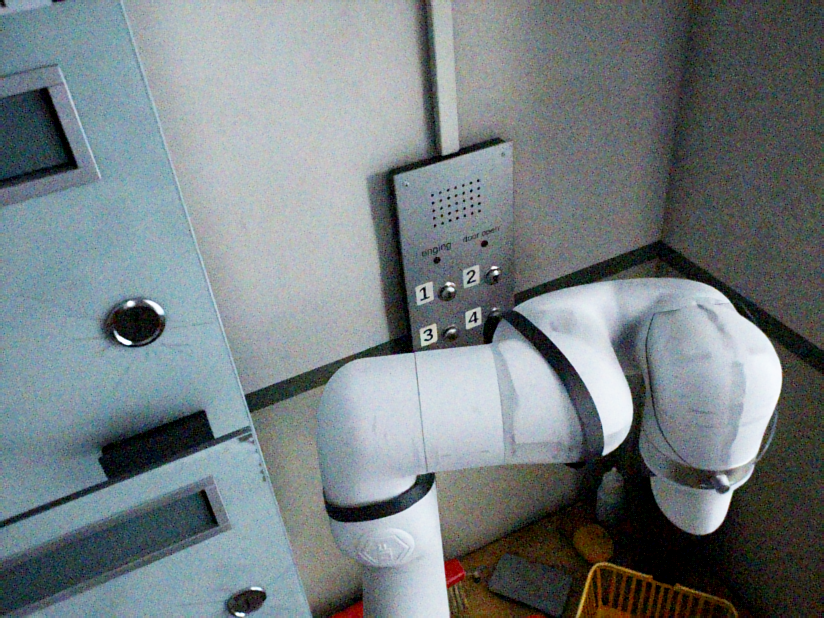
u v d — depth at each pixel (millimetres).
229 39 553
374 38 600
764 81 667
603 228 825
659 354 485
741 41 676
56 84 289
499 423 461
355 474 477
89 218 323
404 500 504
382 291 739
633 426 1061
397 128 651
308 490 845
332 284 709
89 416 375
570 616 962
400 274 738
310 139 622
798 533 821
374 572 703
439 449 466
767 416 474
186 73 553
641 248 868
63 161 308
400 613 658
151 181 326
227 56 559
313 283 699
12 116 291
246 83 575
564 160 750
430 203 681
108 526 416
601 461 1074
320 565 925
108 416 380
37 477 381
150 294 354
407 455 467
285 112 601
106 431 384
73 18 281
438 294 740
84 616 446
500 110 687
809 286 696
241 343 700
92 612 447
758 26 654
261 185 625
